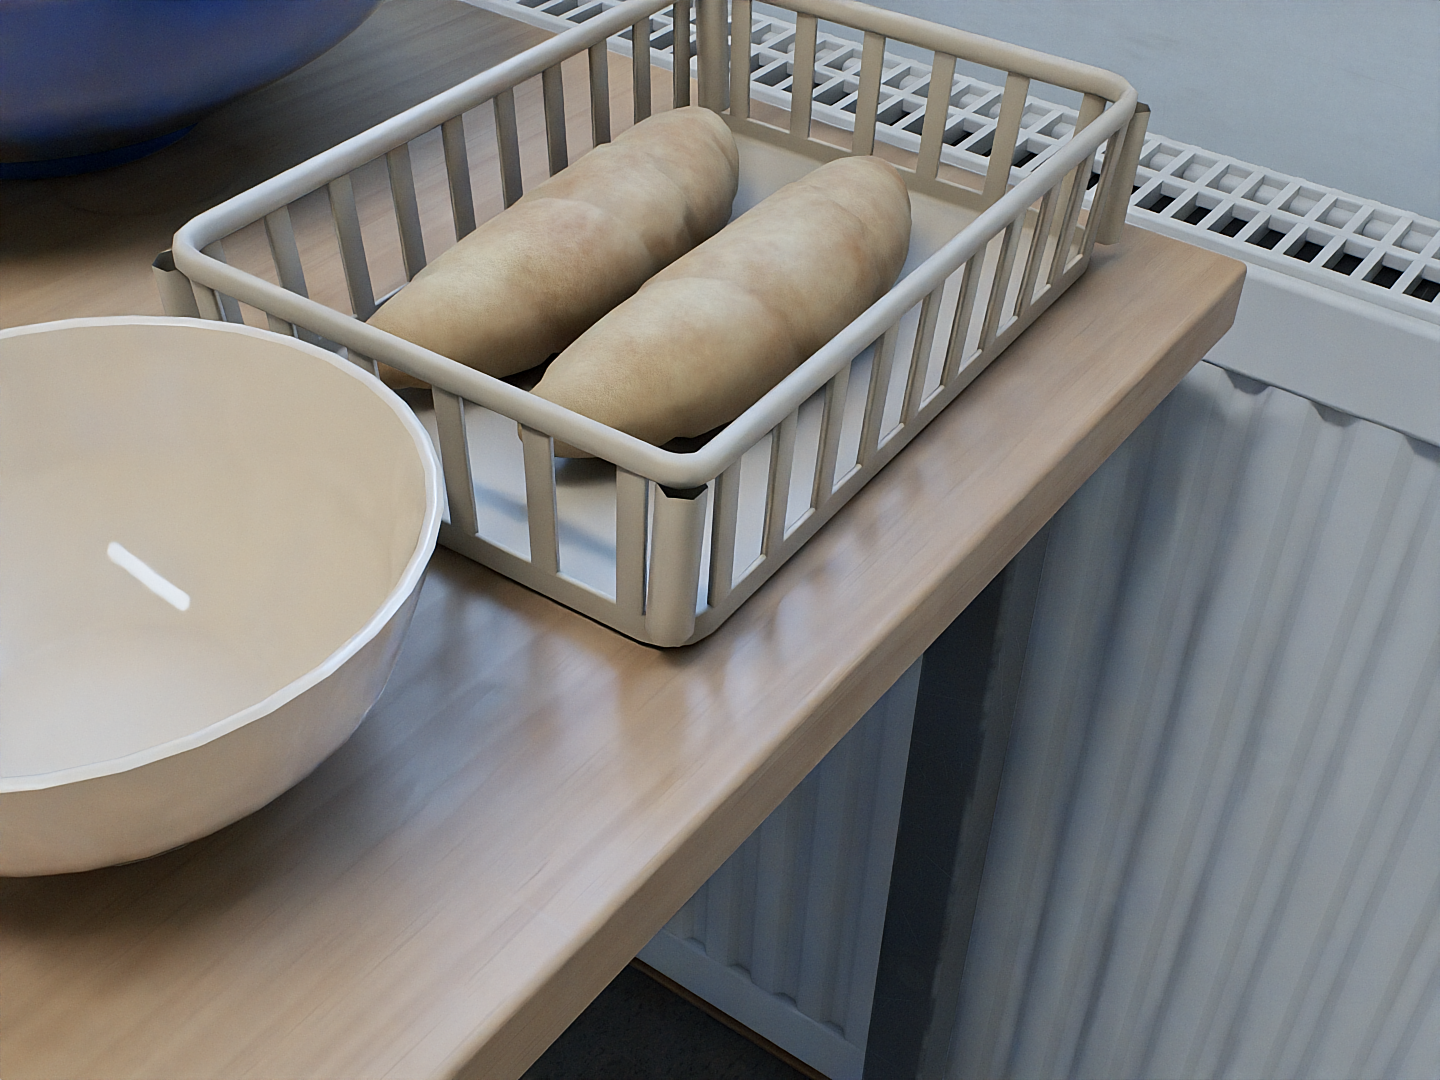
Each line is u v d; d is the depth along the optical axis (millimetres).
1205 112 675
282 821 346
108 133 497
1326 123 648
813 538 423
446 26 666
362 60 639
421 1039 307
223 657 374
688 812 351
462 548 409
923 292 410
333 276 515
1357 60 630
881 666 404
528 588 405
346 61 637
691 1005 1208
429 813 349
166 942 322
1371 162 646
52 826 279
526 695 377
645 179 475
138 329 375
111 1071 300
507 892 334
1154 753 735
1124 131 498
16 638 372
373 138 458
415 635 391
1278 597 655
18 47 444
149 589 383
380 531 360
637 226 467
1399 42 617
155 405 382
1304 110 651
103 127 487
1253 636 671
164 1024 307
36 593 377
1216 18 653
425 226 541
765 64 708
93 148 522
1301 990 751
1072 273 517
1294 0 632
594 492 430
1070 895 805
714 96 586
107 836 287
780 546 405
